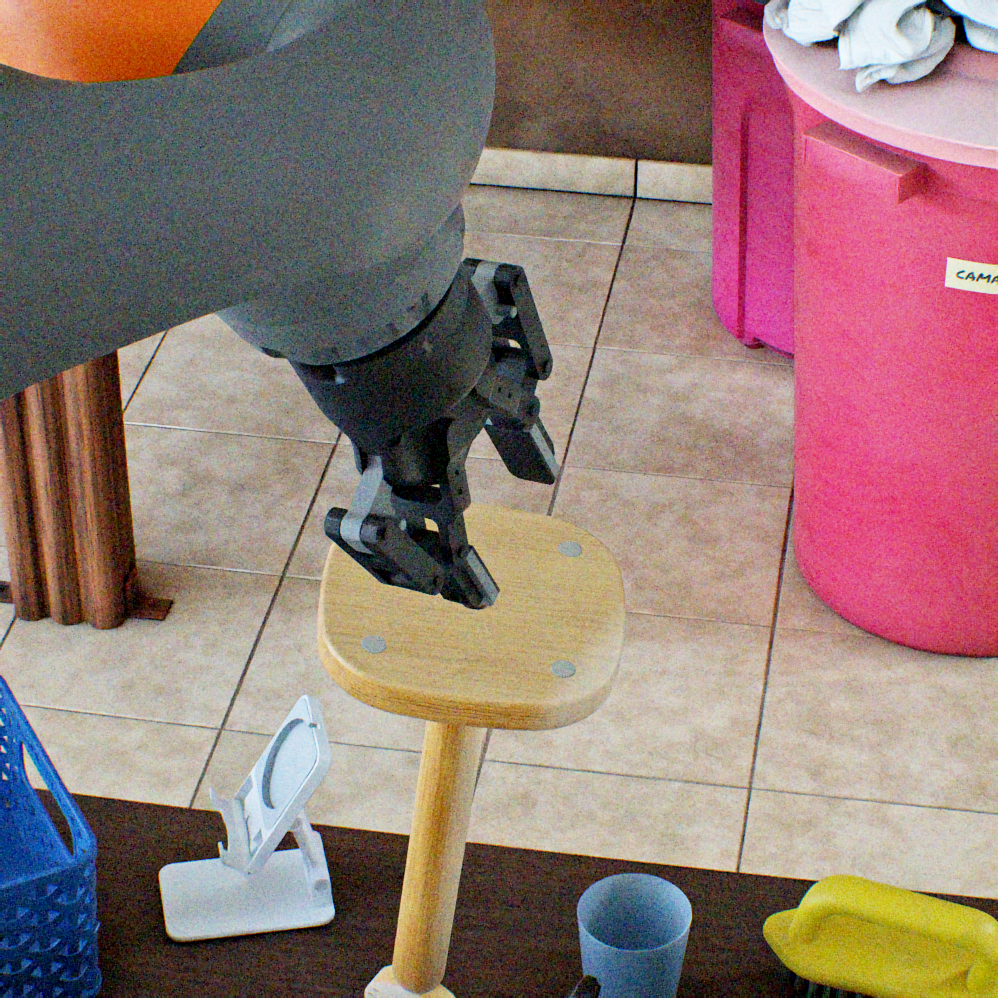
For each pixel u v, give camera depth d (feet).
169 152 2.527
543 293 12.468
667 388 11.777
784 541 10.823
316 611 10.410
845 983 4.978
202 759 9.662
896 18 8.797
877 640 10.261
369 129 2.662
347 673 4.172
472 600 3.576
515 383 3.504
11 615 10.375
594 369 11.905
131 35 2.696
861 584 10.158
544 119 13.105
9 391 2.586
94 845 4.904
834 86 9.017
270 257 2.647
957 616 10.024
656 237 12.924
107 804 5.571
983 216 8.956
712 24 11.562
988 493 9.654
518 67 12.970
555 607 4.333
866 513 9.949
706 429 11.502
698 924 5.277
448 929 4.784
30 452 9.924
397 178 2.719
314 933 5.252
